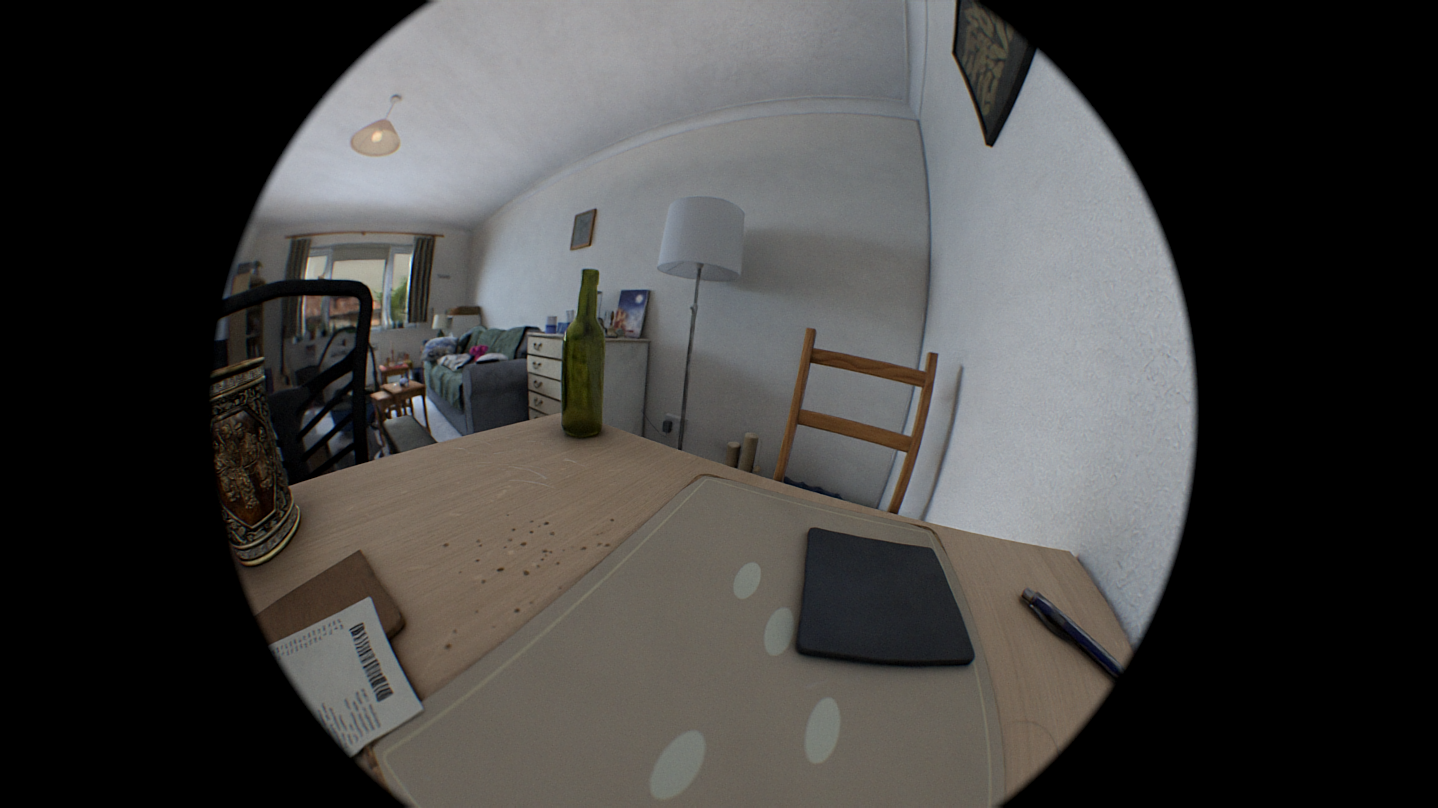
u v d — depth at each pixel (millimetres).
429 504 143
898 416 1186
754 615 117
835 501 237
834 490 1398
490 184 1858
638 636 99
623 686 74
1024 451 275
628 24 462
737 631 107
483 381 1538
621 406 1666
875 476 1282
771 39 543
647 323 1765
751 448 1395
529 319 2431
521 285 2444
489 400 1649
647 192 1586
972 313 540
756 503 219
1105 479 93
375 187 991
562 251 2062
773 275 1349
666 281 1646
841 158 1022
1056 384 208
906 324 1093
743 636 104
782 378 1434
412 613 68
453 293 3159
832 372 1308
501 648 74
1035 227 208
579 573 132
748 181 1283
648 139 1484
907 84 549
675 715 66
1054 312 205
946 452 623
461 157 1247
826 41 476
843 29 371
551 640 86
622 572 135
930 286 970
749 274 1406
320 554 53
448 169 1337
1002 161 235
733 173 1307
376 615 52
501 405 1739
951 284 703
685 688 77
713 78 882
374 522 103
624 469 256
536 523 162
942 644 79
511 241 2482
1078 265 128
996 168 269
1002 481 323
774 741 55
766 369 1465
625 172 1634
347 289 260
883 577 132
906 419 1155
